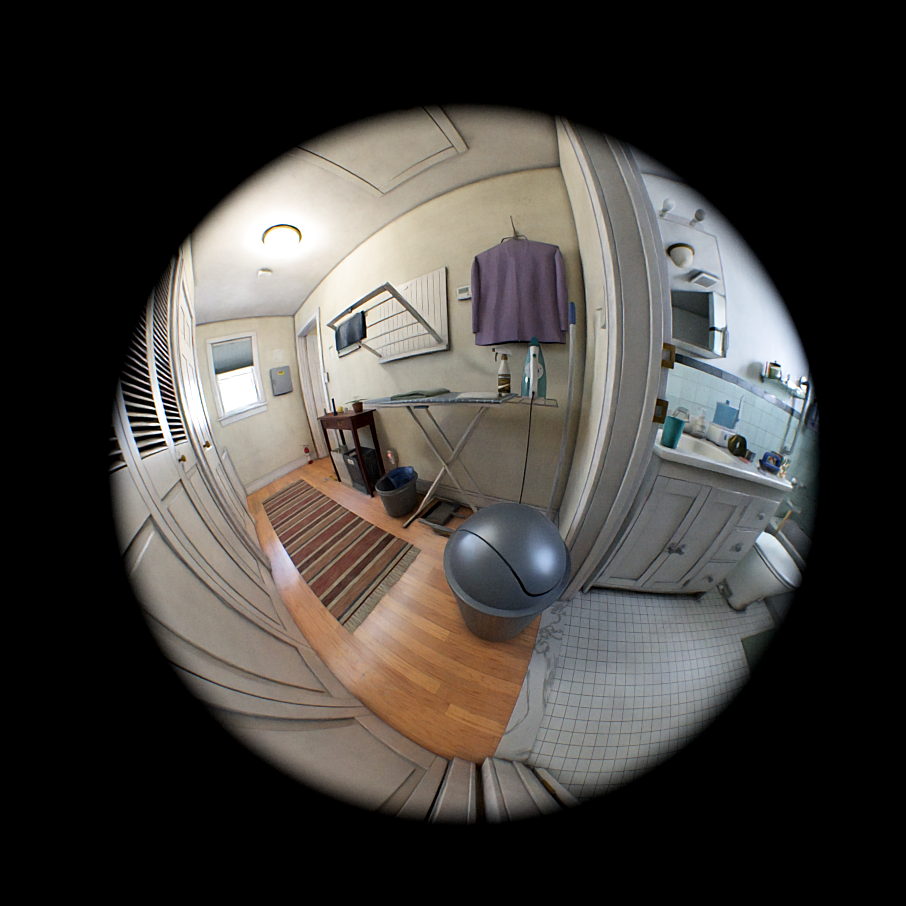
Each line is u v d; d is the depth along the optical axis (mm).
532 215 426
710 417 454
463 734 232
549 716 255
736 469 205
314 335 1890
